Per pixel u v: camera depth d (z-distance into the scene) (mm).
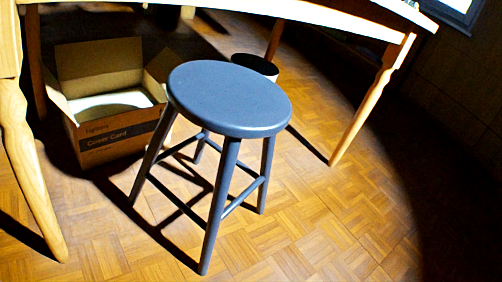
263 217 916
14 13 239
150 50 1688
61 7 1957
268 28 2993
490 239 1152
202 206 881
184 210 659
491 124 1806
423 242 1015
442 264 935
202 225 640
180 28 2179
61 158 838
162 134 634
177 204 668
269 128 525
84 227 686
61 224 665
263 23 3126
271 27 3077
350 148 1442
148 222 772
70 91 895
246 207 931
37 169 394
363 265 855
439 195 1344
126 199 808
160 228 770
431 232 1079
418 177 1426
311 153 1296
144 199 831
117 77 1012
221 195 580
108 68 965
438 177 1503
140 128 911
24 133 343
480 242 1110
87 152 801
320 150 1339
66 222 676
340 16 595
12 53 259
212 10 2975
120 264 644
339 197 1104
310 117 1580
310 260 825
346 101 1954
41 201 428
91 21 1846
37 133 881
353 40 2617
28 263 543
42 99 883
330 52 2988
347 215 1032
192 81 581
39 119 937
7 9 225
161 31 2013
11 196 659
